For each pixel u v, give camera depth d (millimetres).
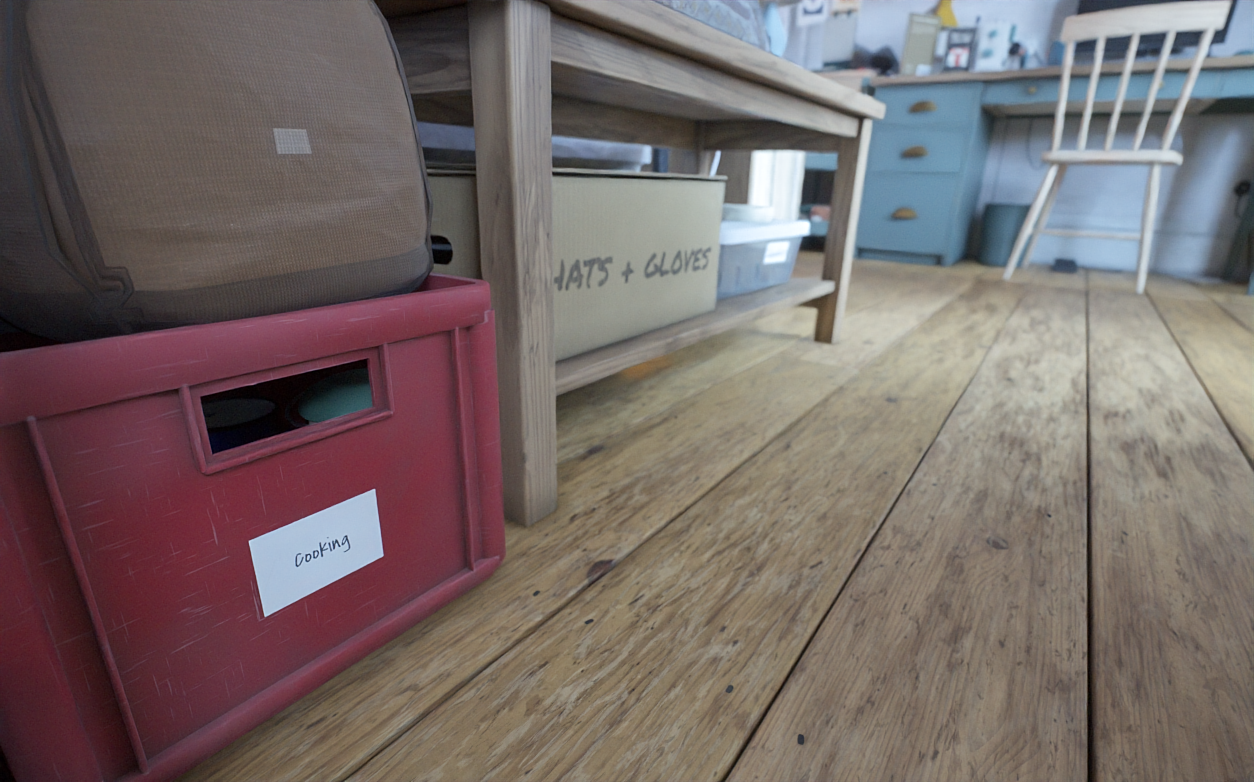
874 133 2597
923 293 1931
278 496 338
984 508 636
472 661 414
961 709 389
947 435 821
